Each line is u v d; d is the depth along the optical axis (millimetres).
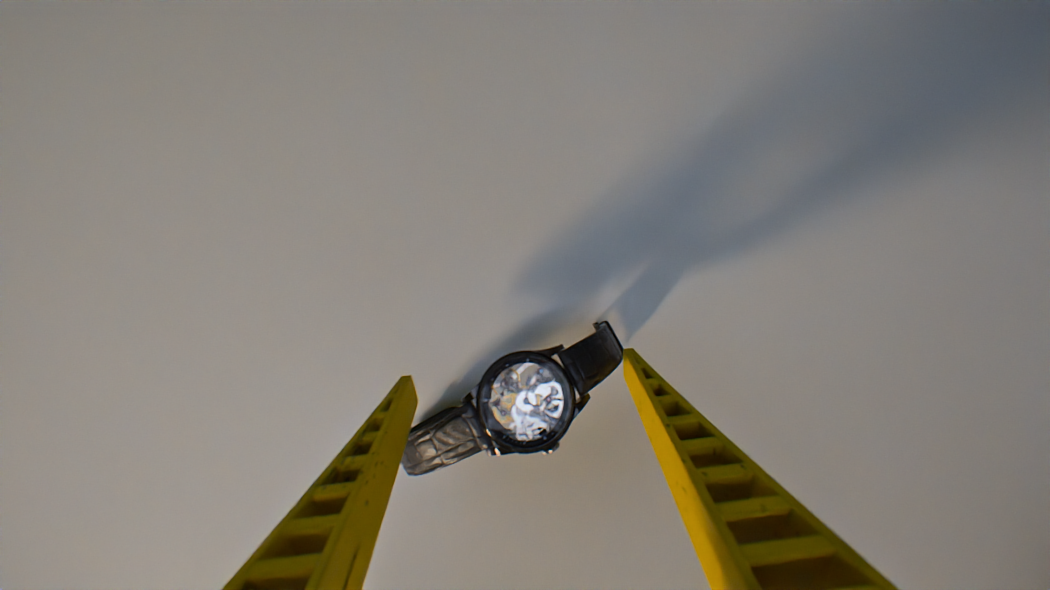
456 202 196
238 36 204
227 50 202
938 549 181
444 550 174
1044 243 204
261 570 84
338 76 202
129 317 183
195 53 201
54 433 175
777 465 184
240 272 187
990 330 196
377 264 190
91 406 177
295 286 187
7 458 173
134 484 173
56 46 199
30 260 185
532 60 207
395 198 195
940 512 183
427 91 203
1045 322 198
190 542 171
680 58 211
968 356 194
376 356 184
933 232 202
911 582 179
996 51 218
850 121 209
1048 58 219
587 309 191
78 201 189
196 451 176
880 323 195
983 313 197
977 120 212
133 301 184
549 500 178
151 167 193
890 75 214
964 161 208
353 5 208
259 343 183
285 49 203
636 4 214
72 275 184
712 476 94
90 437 175
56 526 170
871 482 184
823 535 78
